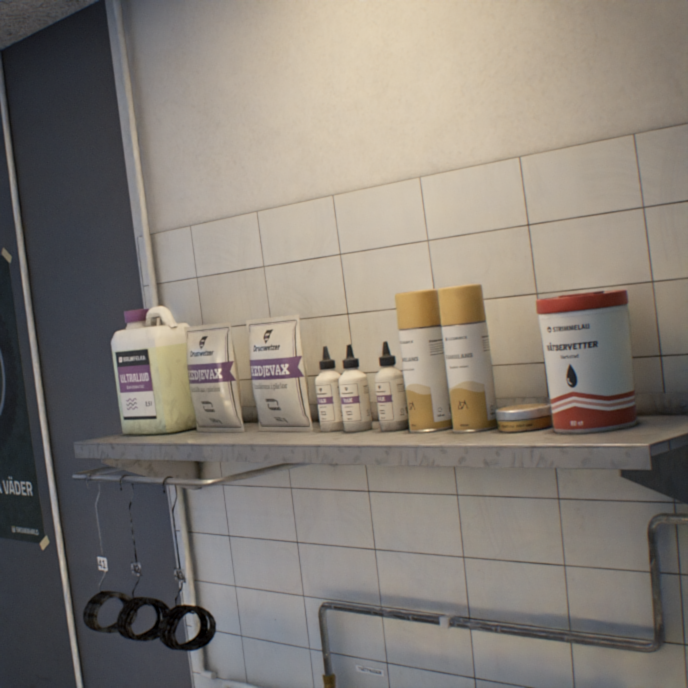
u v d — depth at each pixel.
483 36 1.870
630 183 1.692
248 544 2.470
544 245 1.825
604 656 1.820
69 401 2.947
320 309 2.227
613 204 1.719
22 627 3.276
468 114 1.916
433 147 1.982
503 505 1.948
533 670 1.933
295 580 2.370
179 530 2.648
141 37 2.554
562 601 1.874
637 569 1.758
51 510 3.077
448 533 2.048
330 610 2.301
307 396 2.108
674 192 1.638
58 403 2.987
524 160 1.833
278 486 2.377
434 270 2.004
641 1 1.643
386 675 2.202
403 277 2.059
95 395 2.855
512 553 1.944
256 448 2.031
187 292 2.525
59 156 2.853
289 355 2.108
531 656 1.934
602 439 1.543
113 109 2.663
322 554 2.301
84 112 2.751
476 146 1.912
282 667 2.432
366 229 2.112
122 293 2.720
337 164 2.158
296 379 2.108
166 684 2.774
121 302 2.728
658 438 1.482
